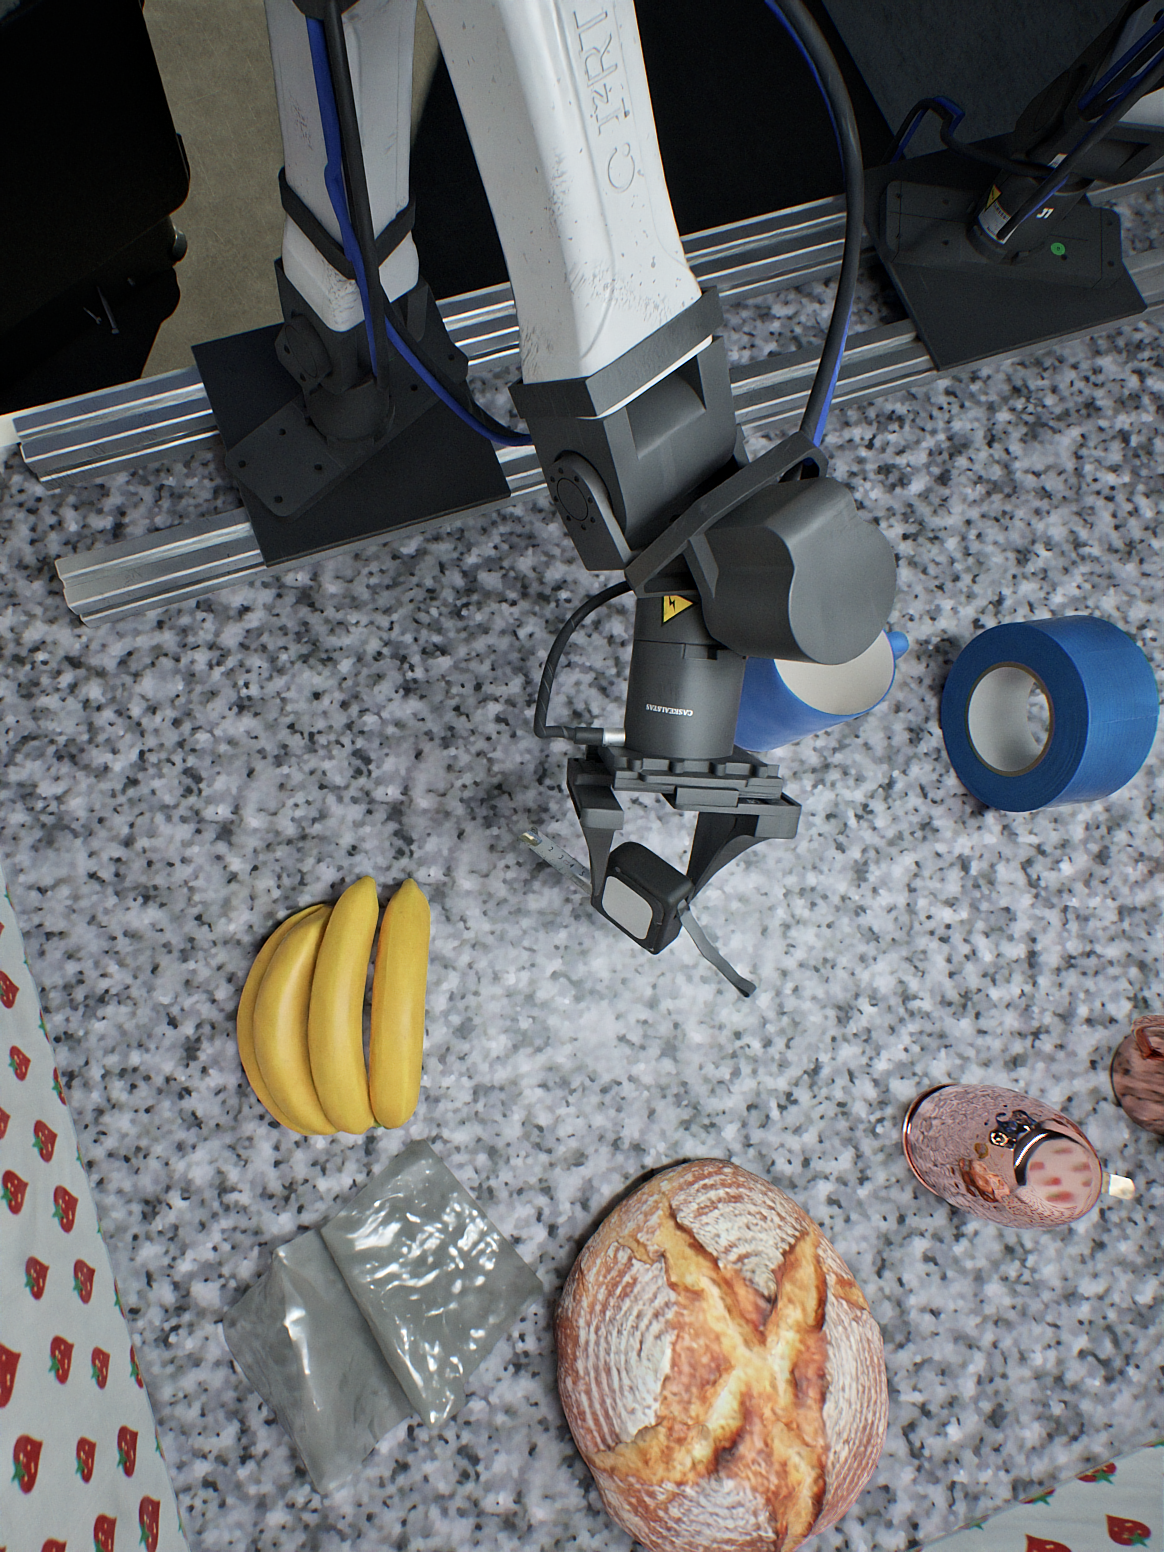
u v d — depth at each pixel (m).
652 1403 0.466
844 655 0.331
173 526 0.649
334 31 0.298
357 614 0.644
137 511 0.650
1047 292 0.670
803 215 0.679
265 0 0.332
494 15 0.248
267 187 1.611
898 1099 0.600
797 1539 0.481
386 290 0.461
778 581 0.316
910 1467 0.559
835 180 1.676
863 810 0.636
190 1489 0.536
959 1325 0.576
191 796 0.614
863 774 0.641
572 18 0.247
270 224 1.597
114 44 1.106
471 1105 0.585
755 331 0.704
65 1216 0.519
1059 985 0.620
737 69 1.712
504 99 0.266
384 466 0.616
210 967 0.593
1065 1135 0.503
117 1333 0.533
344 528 0.606
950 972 0.618
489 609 0.650
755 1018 0.605
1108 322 0.673
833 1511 0.475
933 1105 0.570
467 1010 0.596
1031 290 0.669
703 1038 0.601
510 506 0.666
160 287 1.562
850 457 0.688
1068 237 0.668
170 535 0.605
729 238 0.671
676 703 0.393
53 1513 0.411
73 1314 0.490
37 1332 0.449
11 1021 0.535
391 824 0.617
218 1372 0.549
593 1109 0.589
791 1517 0.463
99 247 1.313
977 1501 0.557
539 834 0.576
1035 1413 0.568
